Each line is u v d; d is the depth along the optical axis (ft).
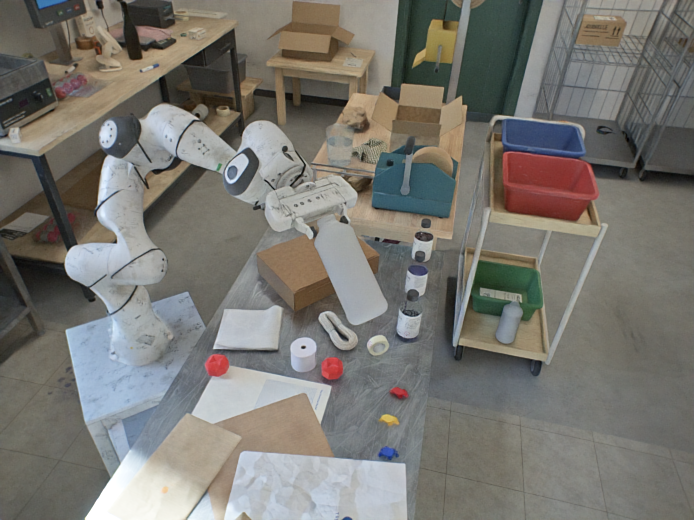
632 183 13.036
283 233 5.820
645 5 13.102
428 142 6.829
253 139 3.671
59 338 8.372
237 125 14.835
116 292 4.639
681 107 14.300
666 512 6.529
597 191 6.270
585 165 6.840
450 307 9.245
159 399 4.881
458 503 6.476
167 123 4.071
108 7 11.733
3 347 8.195
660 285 9.944
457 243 10.791
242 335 4.543
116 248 4.433
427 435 7.201
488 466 6.878
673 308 9.447
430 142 6.824
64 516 6.220
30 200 10.201
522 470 6.854
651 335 8.890
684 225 11.608
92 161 11.515
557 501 6.549
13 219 9.682
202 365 4.303
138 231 4.500
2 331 7.599
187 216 11.221
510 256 9.565
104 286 4.519
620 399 7.815
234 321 4.686
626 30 13.486
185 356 5.176
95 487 6.489
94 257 4.397
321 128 15.036
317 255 5.124
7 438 6.988
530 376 8.089
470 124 15.591
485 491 6.610
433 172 5.817
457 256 10.438
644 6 13.118
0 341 8.290
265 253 5.121
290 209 3.355
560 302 9.462
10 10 9.382
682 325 9.111
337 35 13.991
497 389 7.866
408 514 3.402
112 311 4.704
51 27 9.498
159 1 11.843
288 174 3.504
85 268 4.393
